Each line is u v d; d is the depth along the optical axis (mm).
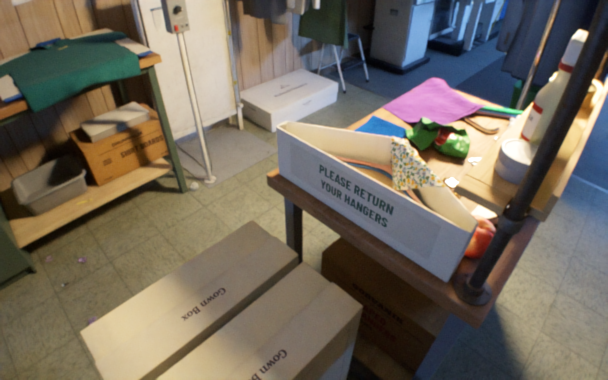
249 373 631
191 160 2483
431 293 690
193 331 691
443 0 4206
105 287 1670
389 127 1114
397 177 780
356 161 851
